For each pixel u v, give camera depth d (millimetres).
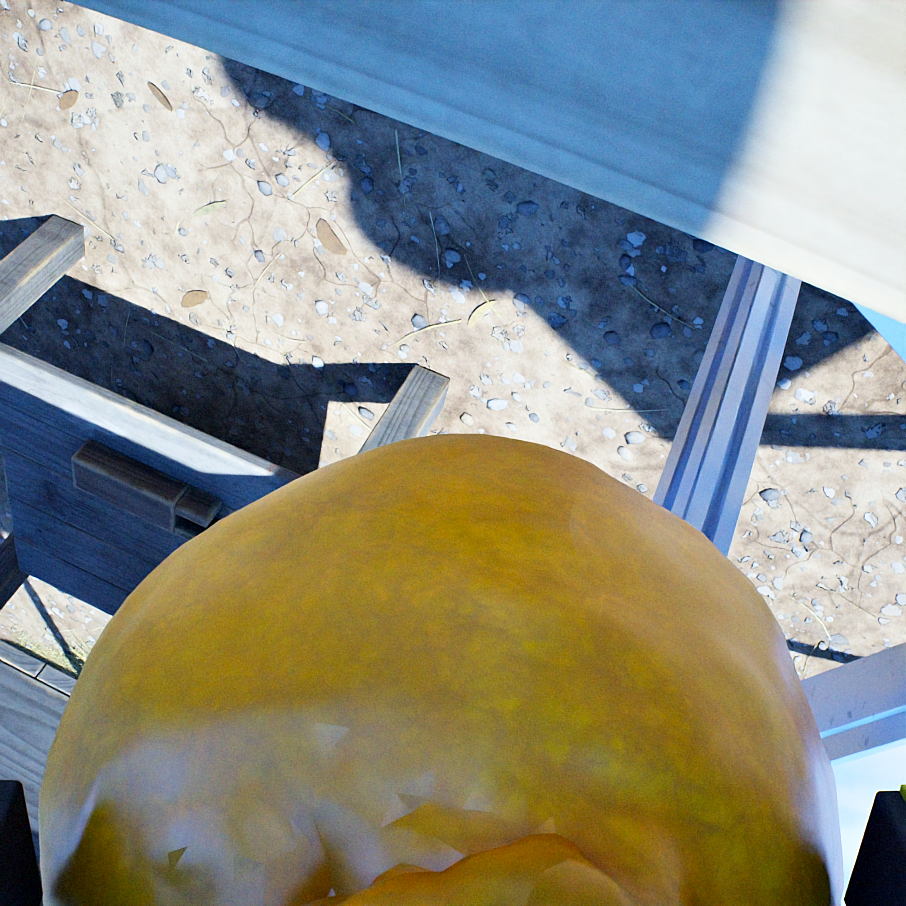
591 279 1278
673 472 725
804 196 197
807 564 1432
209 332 1566
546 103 204
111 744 79
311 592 80
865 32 175
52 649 2375
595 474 100
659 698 74
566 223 1243
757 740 78
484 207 1269
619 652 75
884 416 1247
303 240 1398
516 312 1348
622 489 100
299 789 70
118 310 1605
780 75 185
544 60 199
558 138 208
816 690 463
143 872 73
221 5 215
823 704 453
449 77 208
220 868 70
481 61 204
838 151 189
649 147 203
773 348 815
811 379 1253
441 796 69
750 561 1465
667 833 70
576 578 80
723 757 74
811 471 1335
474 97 209
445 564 80
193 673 78
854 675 450
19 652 1077
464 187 1262
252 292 1486
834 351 1218
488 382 1435
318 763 71
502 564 80
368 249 1369
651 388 1345
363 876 68
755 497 1393
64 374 1394
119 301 1592
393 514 85
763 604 93
